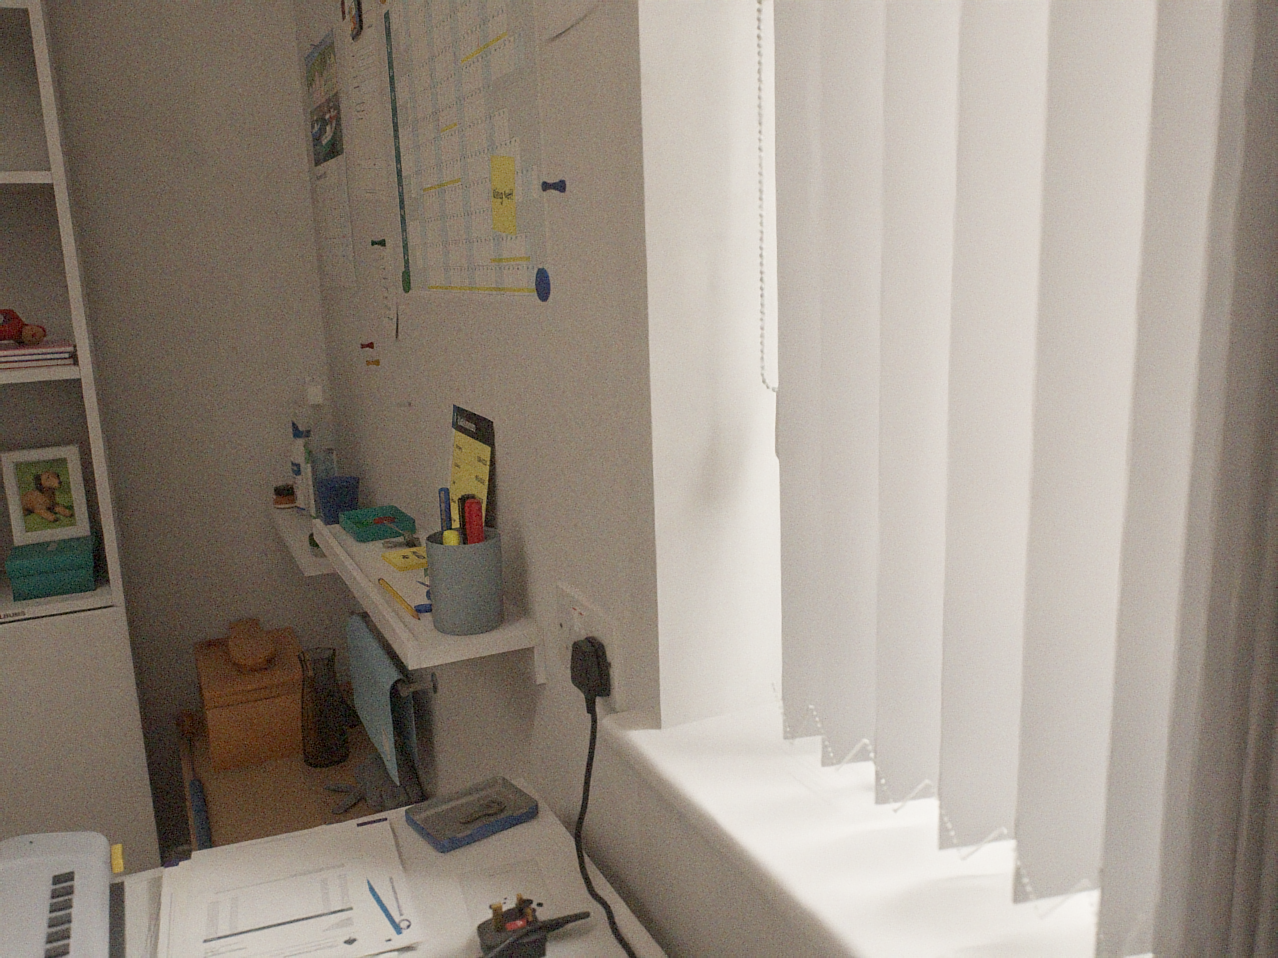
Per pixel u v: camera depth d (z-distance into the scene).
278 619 2.280
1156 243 0.501
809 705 0.849
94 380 1.794
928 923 0.644
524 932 0.850
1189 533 0.499
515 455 1.181
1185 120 0.491
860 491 0.766
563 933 0.889
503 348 1.174
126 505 2.114
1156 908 0.539
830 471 0.760
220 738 1.940
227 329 2.137
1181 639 0.509
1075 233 0.557
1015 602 0.665
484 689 1.416
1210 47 0.487
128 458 2.101
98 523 2.074
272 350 2.180
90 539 1.930
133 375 2.079
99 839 0.948
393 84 1.464
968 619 0.661
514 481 1.195
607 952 0.863
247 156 2.098
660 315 0.845
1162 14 0.480
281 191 2.136
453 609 1.143
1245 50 0.455
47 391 1.998
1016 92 0.600
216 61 2.047
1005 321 0.627
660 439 0.864
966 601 0.659
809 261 0.782
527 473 1.152
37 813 1.828
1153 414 0.519
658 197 0.827
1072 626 0.603
